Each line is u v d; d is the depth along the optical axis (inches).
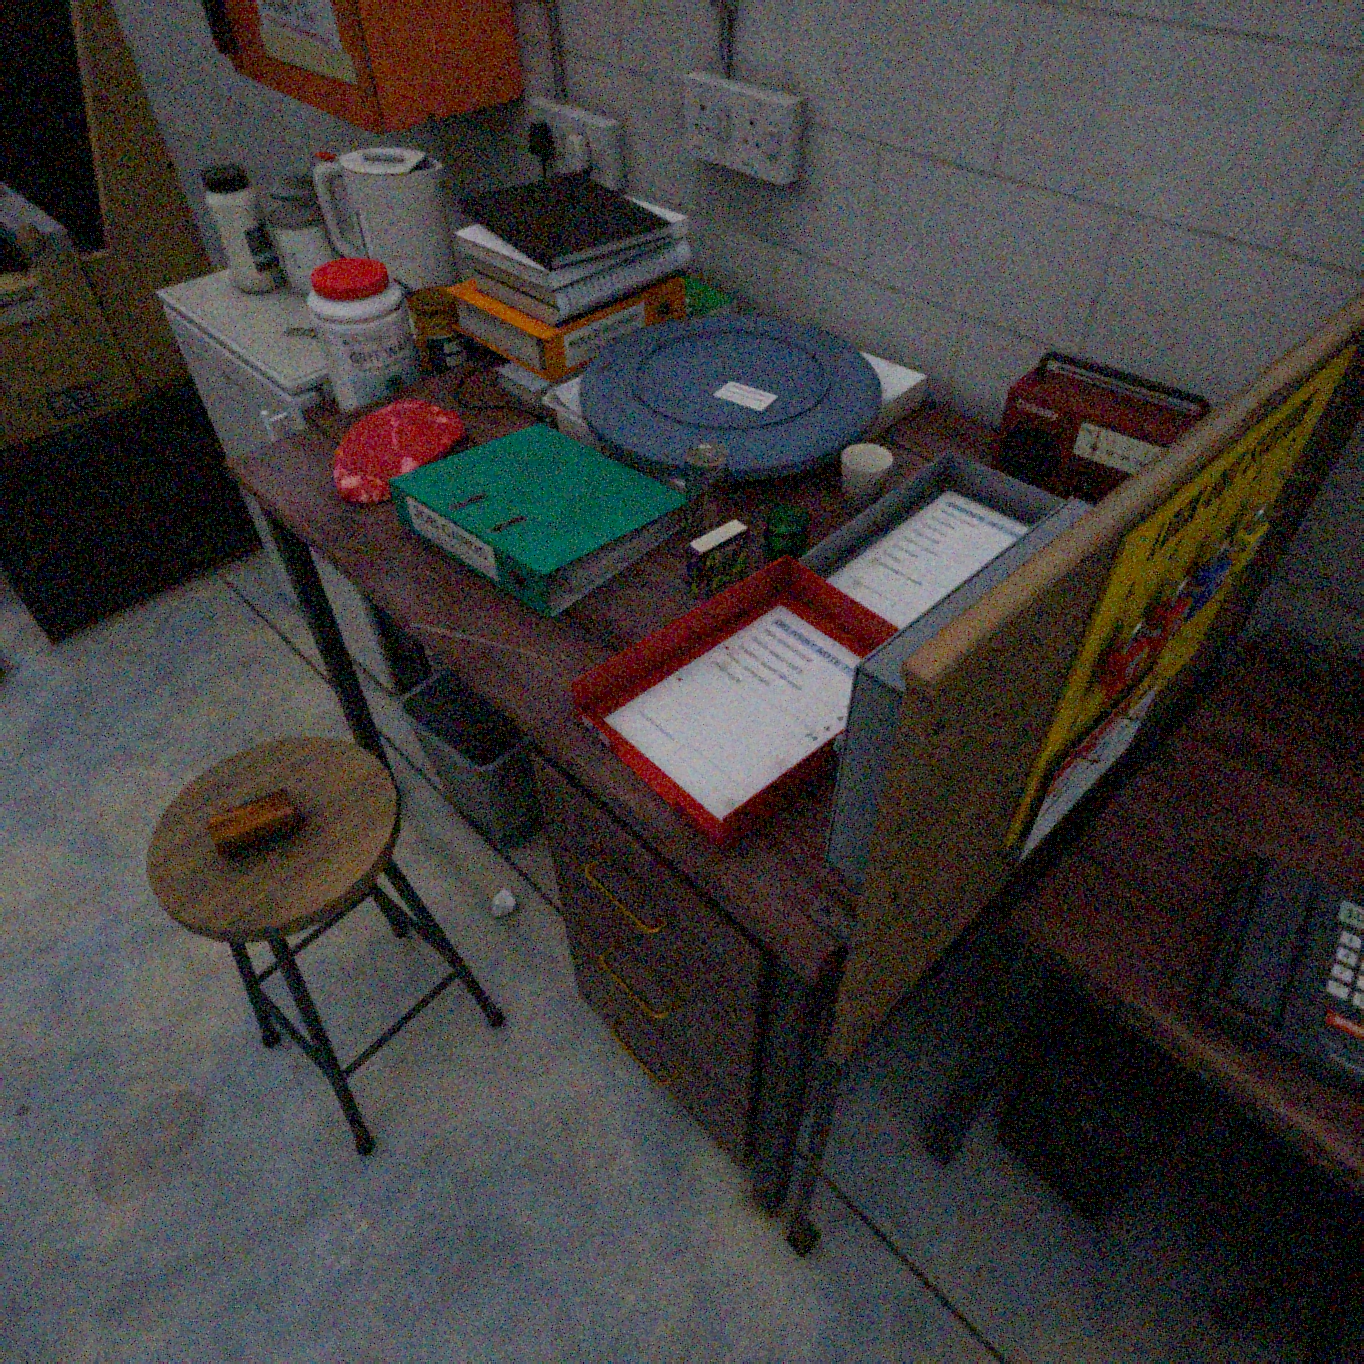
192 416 95.57
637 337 63.72
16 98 108.46
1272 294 47.53
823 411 56.85
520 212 64.23
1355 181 43.14
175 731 89.34
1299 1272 48.33
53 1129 64.92
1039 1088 56.30
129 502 95.60
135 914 76.03
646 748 42.75
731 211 69.43
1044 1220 60.36
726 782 41.36
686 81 64.31
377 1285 58.30
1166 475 28.62
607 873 47.56
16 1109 65.88
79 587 96.49
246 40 79.53
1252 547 36.94
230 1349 56.32
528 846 79.97
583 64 72.72
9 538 89.85
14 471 87.25
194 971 72.57
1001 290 57.47
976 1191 61.49
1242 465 33.32
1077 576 27.24
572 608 49.65
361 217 71.76
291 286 77.73
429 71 72.98
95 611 98.84
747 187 67.29
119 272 87.83
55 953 73.82
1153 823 45.65
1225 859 44.24
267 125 114.35
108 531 95.63
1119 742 42.34
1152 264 50.73
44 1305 58.07
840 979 48.50
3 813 83.06
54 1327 57.30
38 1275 59.13
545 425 59.36
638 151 73.09
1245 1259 58.98
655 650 45.35
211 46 114.33
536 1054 67.78
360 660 92.01
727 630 48.13
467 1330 56.67
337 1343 56.38
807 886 37.91
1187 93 45.92
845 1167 62.49
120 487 94.28
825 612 48.34
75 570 95.38
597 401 58.12
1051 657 29.82
